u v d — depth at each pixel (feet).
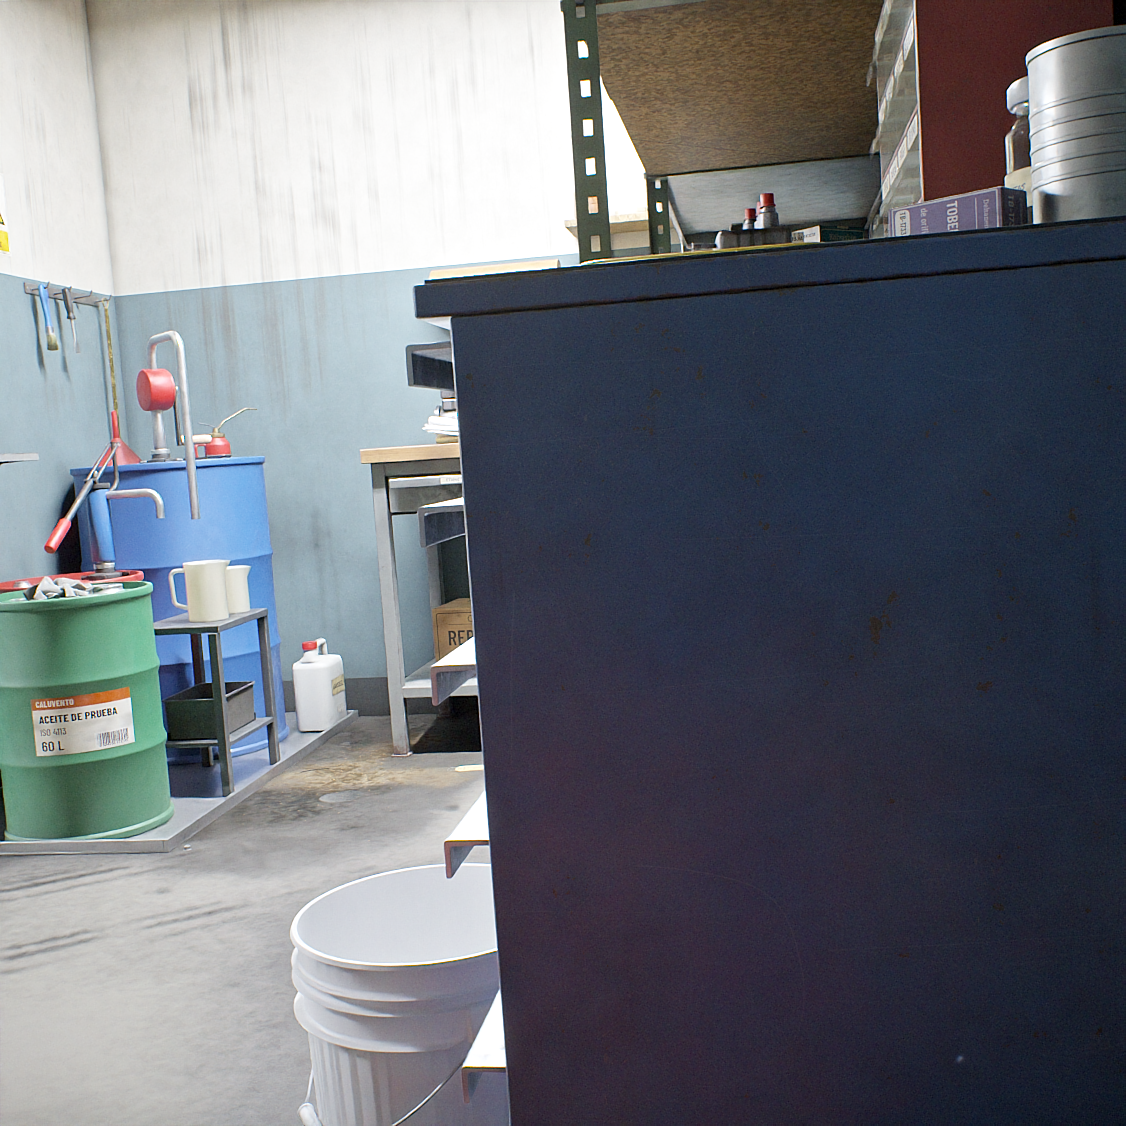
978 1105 2.259
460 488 11.616
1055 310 2.109
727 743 2.266
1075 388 2.116
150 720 10.089
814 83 5.587
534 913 2.354
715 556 2.237
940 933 2.240
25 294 12.262
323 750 12.437
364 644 13.879
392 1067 4.193
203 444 13.153
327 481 13.765
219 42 13.481
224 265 13.711
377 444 13.637
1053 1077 2.233
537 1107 2.390
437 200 13.280
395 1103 4.209
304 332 13.644
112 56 13.681
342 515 13.776
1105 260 2.096
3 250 11.936
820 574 2.212
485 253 13.255
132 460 12.418
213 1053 6.150
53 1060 6.191
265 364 13.747
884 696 2.215
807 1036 2.295
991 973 2.232
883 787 2.231
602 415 2.245
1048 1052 2.230
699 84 5.478
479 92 13.102
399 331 13.479
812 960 2.280
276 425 13.794
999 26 3.040
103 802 9.747
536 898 2.351
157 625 11.035
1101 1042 2.214
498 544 2.297
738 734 2.262
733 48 4.999
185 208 13.718
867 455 2.180
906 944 2.251
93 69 13.728
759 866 2.279
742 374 2.200
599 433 2.249
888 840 2.238
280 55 13.392
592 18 4.349
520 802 2.338
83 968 7.326
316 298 13.586
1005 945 2.224
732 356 2.199
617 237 13.025
